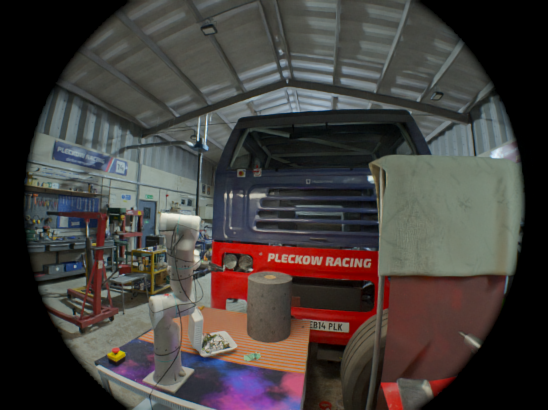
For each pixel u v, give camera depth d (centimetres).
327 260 194.6
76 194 484.0
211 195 1187.9
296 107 808.9
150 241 515.6
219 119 779.0
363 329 134.5
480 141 468.1
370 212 194.9
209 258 785.4
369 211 194.6
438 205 94.7
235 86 618.4
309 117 240.7
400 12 314.3
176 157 901.9
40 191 391.0
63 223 448.4
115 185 602.0
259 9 374.0
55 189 412.1
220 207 230.3
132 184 665.8
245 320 167.6
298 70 580.4
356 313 188.4
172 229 97.4
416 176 98.2
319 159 393.7
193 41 433.2
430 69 423.3
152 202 764.7
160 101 595.4
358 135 321.8
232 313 179.4
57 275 380.0
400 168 99.8
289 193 212.6
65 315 229.0
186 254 97.9
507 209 85.8
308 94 696.9
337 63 509.4
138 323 280.4
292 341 138.8
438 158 96.4
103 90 490.7
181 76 507.8
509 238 83.0
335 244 199.9
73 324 242.4
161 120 702.4
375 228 194.8
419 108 528.9
